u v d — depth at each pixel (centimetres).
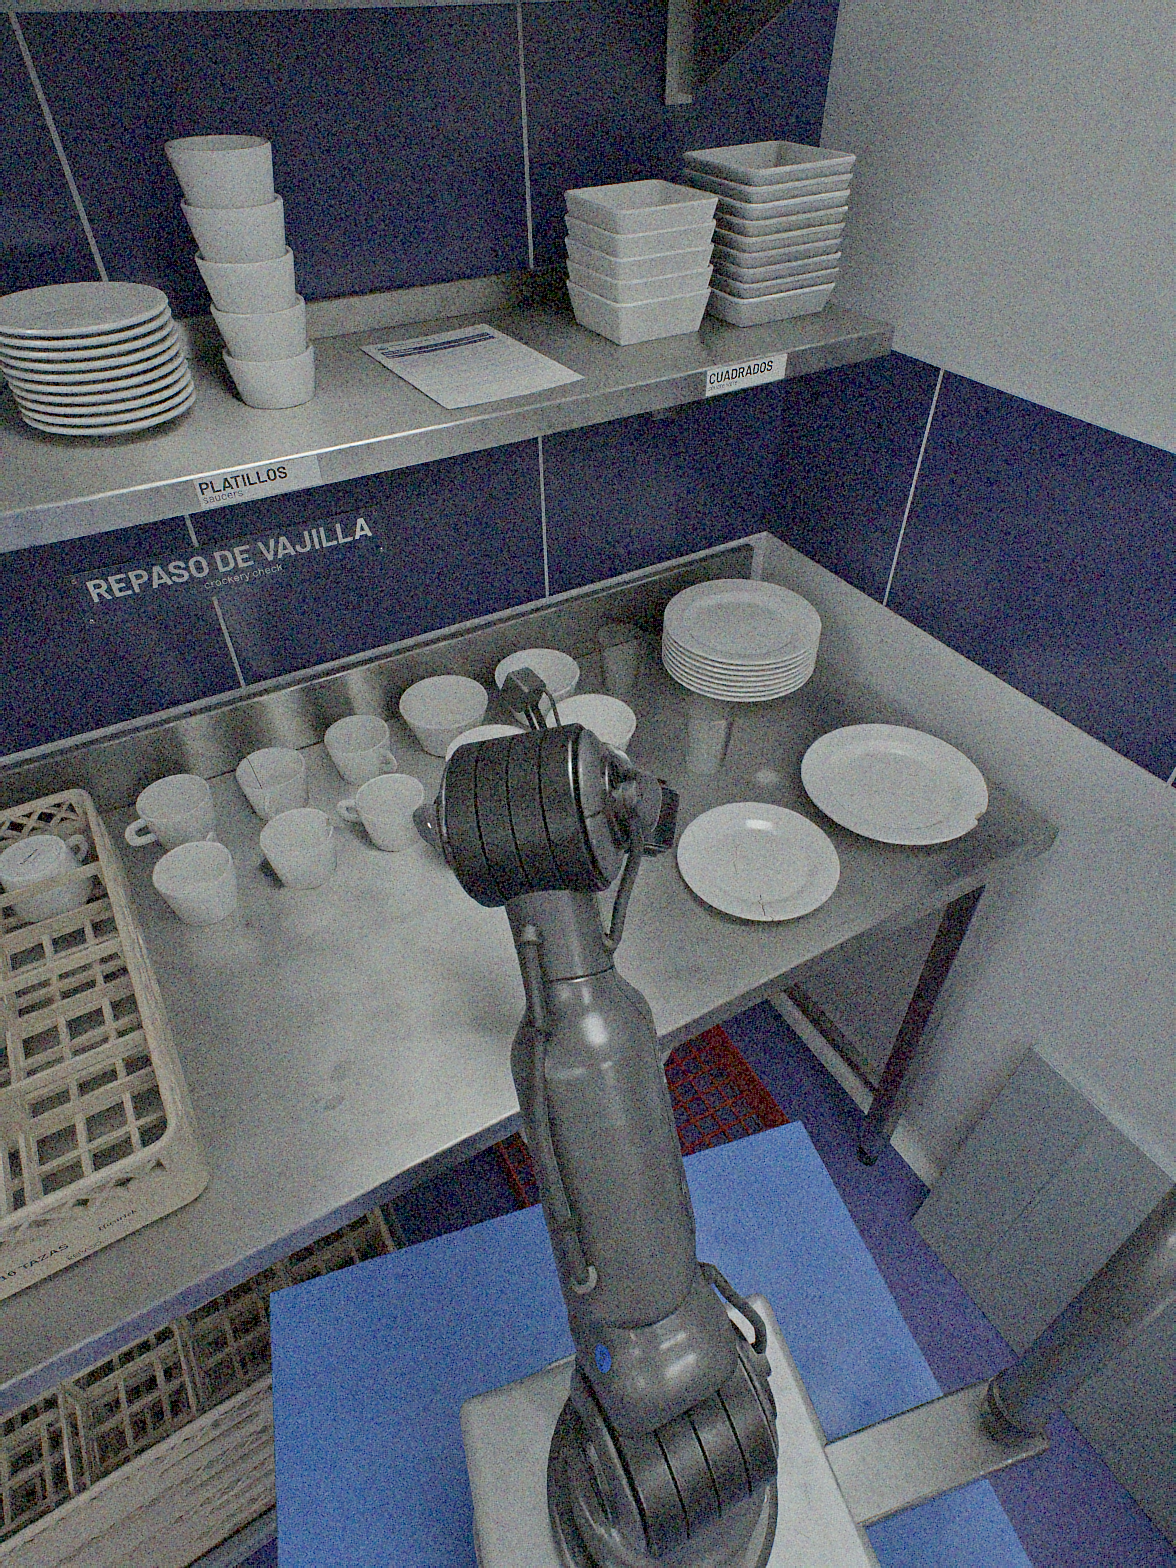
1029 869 125.9
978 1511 66.9
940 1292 157.6
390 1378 73.1
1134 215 87.6
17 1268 73.2
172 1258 76.9
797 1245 80.0
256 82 85.1
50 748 111.6
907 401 117.0
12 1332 73.2
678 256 92.3
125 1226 77.1
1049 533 105.8
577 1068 36.6
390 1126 85.1
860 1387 72.4
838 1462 54.5
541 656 132.3
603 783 36.1
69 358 71.7
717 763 122.9
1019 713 118.2
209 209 72.7
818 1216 81.8
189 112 84.0
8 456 75.7
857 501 130.3
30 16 76.0
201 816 109.4
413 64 90.1
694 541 143.9
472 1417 56.2
